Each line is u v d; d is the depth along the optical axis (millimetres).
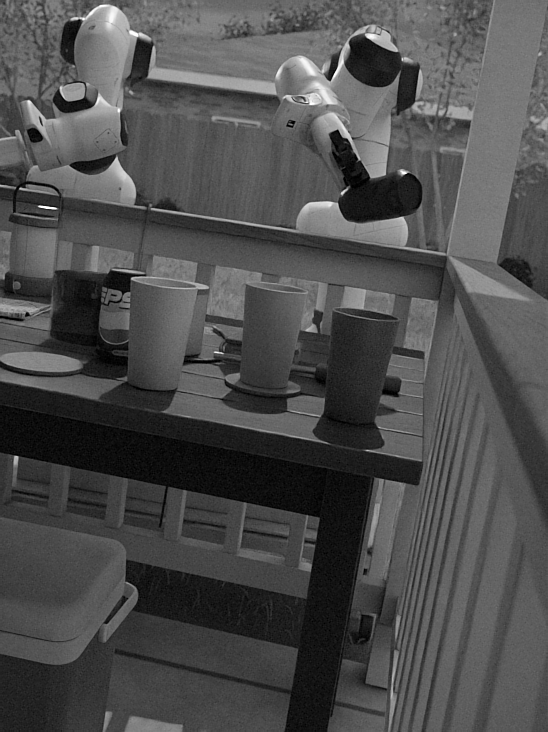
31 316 1330
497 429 614
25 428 1010
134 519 1910
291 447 889
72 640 1194
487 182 1519
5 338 1152
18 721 1215
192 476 982
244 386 1052
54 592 1215
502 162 1509
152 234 1672
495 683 468
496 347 502
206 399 986
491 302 755
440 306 1573
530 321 647
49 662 1187
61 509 1821
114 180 1921
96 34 1731
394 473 874
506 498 584
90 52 1732
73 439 1001
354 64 1386
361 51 1376
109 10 1800
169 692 1621
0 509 1842
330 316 1641
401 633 1469
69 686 1214
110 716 1525
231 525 1755
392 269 1601
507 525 587
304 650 980
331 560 954
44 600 1189
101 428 992
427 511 1287
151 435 982
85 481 1977
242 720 1569
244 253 1646
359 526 941
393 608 1695
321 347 1441
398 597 1680
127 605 1411
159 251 1676
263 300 1029
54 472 1807
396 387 1156
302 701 992
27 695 1204
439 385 1599
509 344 505
